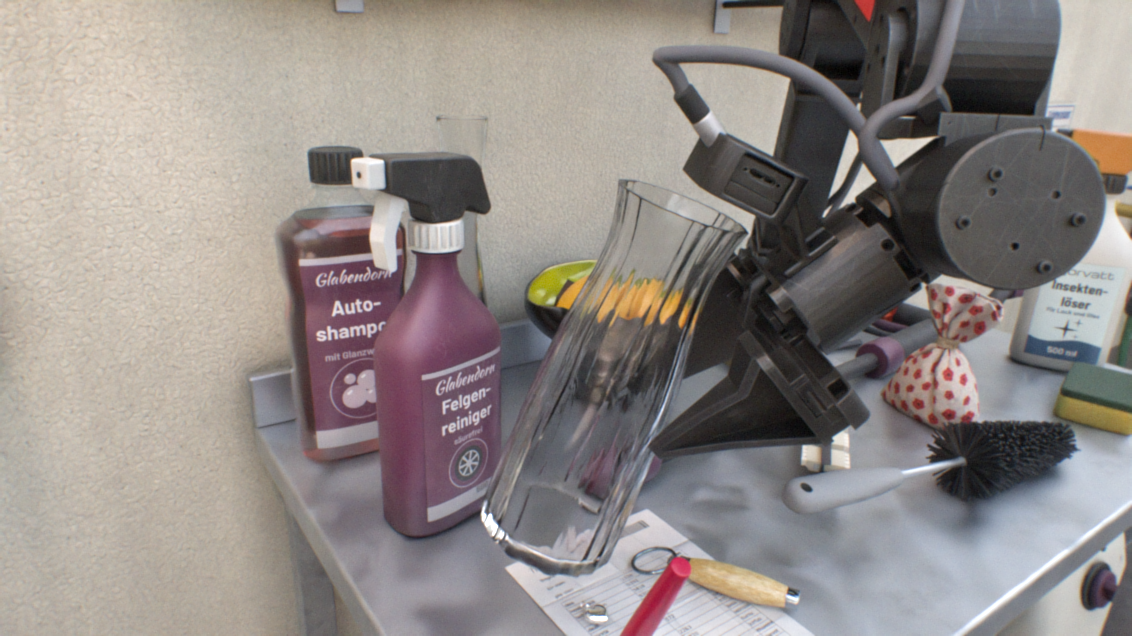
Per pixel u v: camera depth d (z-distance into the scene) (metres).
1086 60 1.398
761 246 0.733
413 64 0.664
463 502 0.531
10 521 0.591
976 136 0.298
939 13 0.325
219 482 0.680
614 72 0.791
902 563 0.513
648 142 0.848
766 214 0.338
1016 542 0.540
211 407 0.655
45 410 0.581
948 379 0.680
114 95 0.544
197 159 0.588
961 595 0.484
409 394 0.477
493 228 0.765
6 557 0.598
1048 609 1.105
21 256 0.541
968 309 0.658
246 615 0.739
